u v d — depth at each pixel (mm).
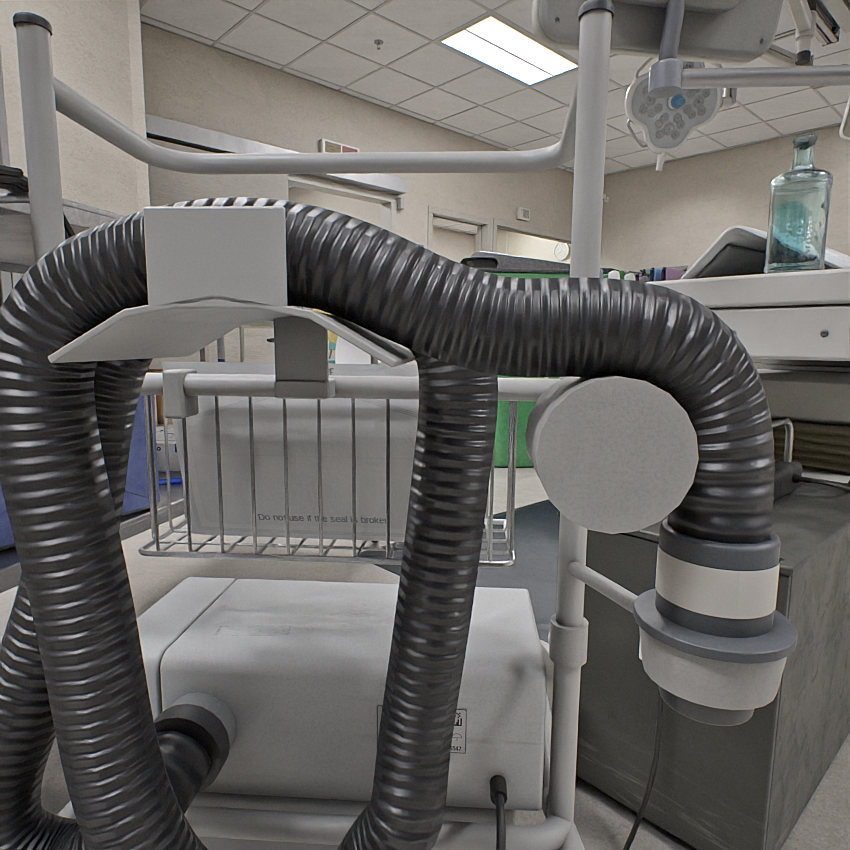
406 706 404
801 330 771
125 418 402
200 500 547
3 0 2833
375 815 411
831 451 1263
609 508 304
